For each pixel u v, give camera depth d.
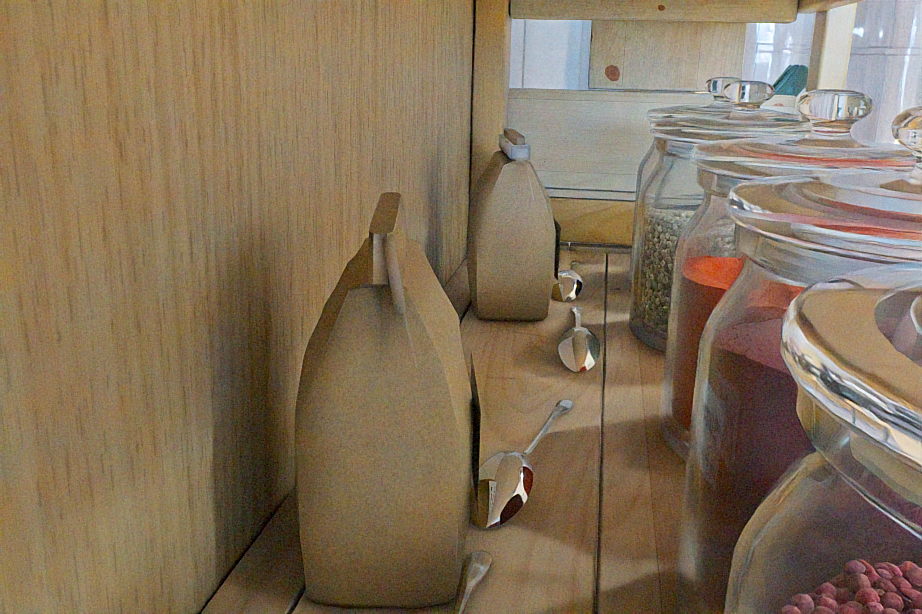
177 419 0.272
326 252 0.410
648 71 0.813
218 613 0.294
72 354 0.215
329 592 0.294
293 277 0.367
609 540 0.345
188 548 0.286
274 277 0.346
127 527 0.247
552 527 0.354
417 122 0.585
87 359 0.222
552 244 0.617
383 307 0.277
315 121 0.382
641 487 0.388
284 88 0.343
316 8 0.373
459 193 0.776
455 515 0.291
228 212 0.299
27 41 0.191
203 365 0.288
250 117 0.312
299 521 0.290
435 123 0.647
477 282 0.621
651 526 0.356
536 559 0.331
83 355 0.220
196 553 0.292
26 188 0.194
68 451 0.216
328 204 0.408
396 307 0.269
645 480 0.395
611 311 0.661
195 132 0.271
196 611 0.296
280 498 0.370
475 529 0.351
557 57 1.529
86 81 0.213
